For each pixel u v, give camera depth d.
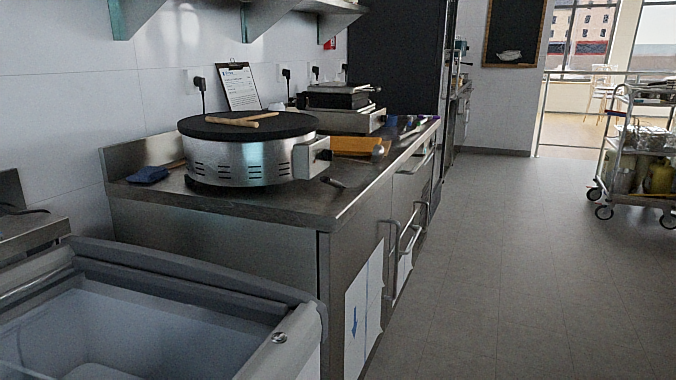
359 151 1.518
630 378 1.756
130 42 1.262
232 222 1.095
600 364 1.829
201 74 1.538
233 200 1.084
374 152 1.388
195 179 1.164
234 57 1.737
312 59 2.418
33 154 1.042
